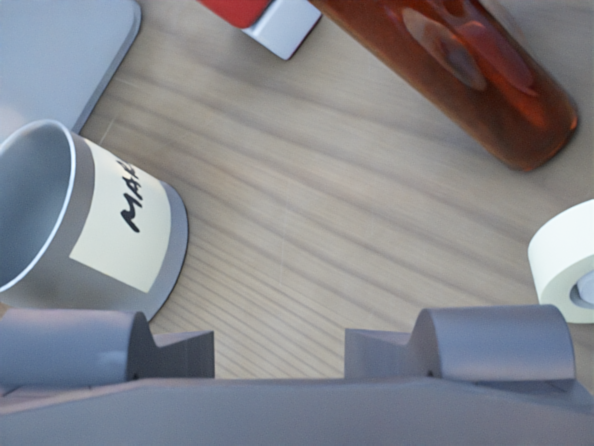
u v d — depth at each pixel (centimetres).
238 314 49.9
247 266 50.7
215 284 51.7
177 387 10.1
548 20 44.6
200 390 10.1
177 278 53.7
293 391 10.1
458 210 43.9
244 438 10.1
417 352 15.4
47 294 50.1
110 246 50.4
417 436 10.2
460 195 44.1
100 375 14.0
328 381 10.2
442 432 10.2
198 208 54.8
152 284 52.7
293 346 46.8
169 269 53.2
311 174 50.4
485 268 41.8
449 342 14.3
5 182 55.8
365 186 47.8
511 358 14.2
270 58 55.8
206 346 20.7
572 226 33.5
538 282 34.8
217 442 10.1
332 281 46.9
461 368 14.1
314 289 47.4
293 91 53.6
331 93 51.7
